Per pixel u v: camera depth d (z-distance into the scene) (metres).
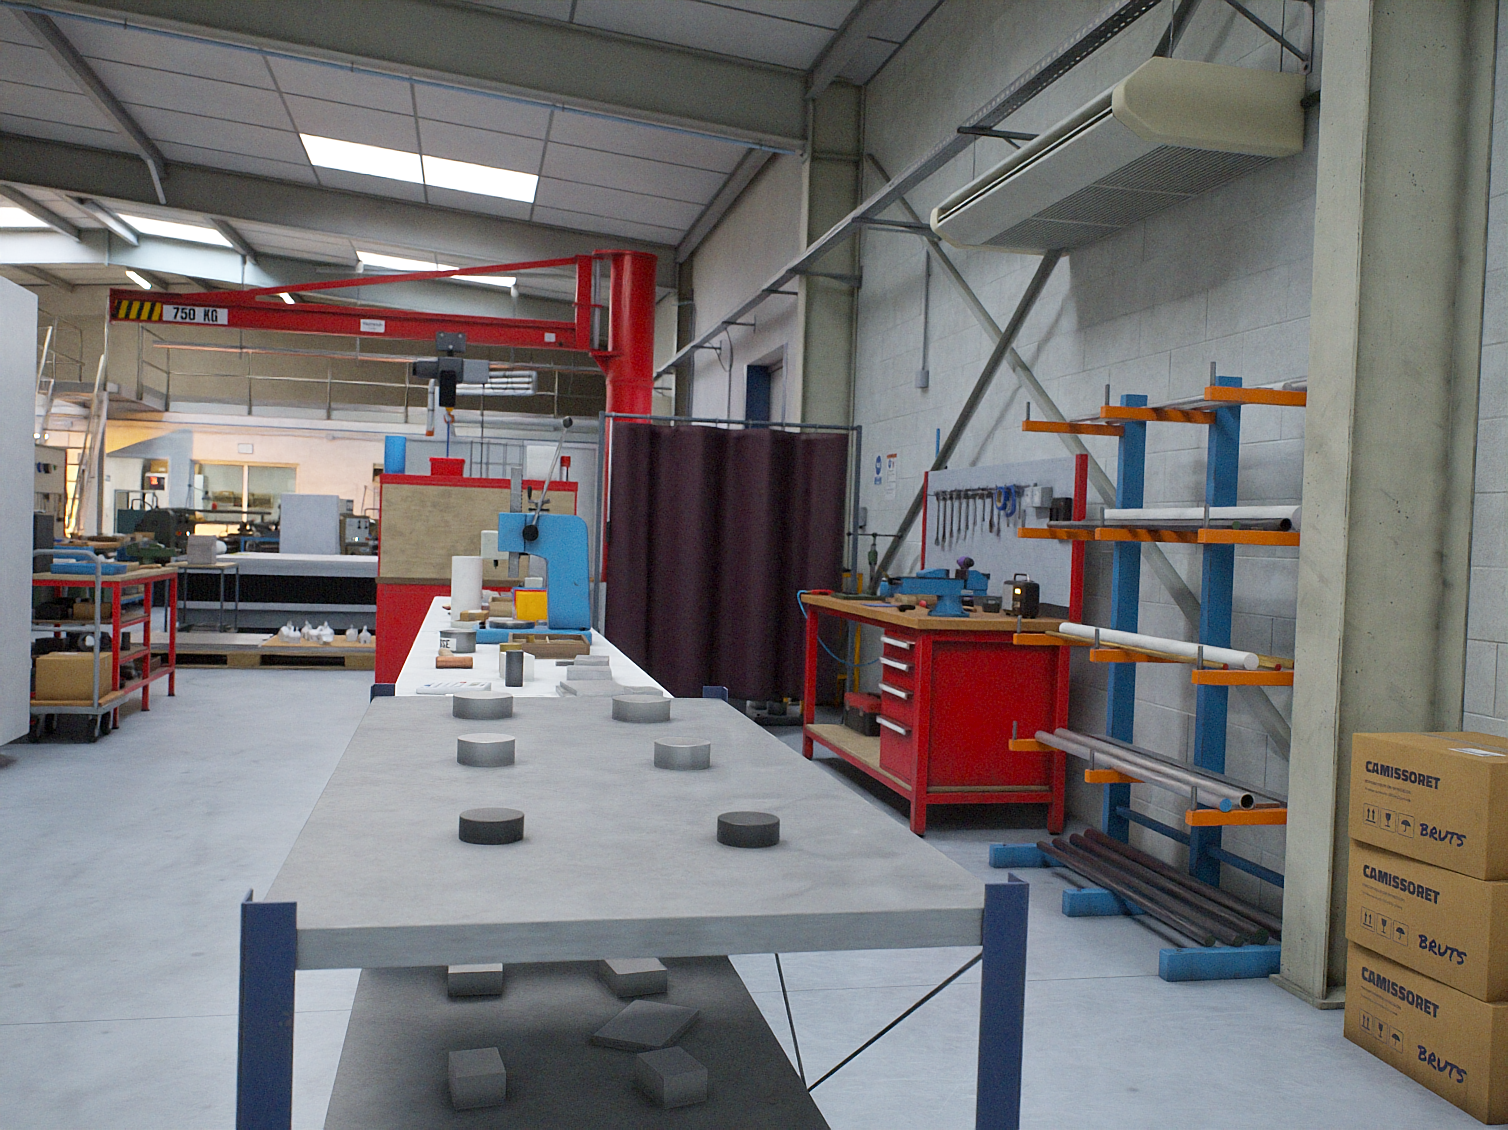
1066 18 6.179
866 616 5.975
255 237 18.445
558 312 20.845
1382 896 3.167
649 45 9.100
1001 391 6.815
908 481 8.216
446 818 1.303
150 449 21.013
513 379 15.993
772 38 8.767
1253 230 4.641
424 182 13.580
